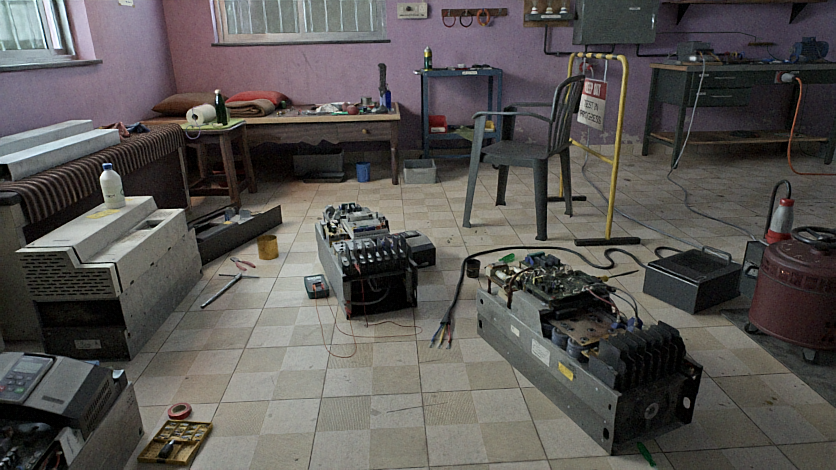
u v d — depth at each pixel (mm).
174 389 1673
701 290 2033
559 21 4420
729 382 1655
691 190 3720
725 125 4833
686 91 4107
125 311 1794
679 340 1476
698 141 4322
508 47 4490
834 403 1536
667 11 4462
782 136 4468
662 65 4375
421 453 1396
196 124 3433
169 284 2135
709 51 4133
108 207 2103
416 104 4610
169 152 3034
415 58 4478
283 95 4393
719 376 1685
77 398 1169
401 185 3985
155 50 4061
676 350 1391
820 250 1719
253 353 1861
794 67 4066
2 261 1838
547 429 1473
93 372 1231
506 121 3236
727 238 2829
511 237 2902
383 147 4723
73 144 2262
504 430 1472
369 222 2346
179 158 3264
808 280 1664
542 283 1635
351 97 4558
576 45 4516
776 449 1382
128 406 1402
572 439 1434
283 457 1391
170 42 4323
